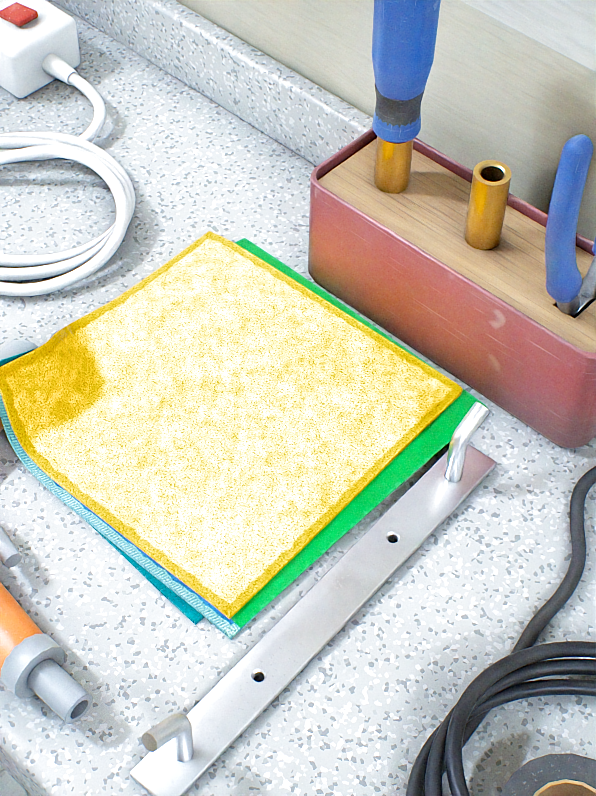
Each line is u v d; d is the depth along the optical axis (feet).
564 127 2.430
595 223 2.509
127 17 3.078
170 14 2.964
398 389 2.502
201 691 2.147
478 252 2.418
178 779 2.037
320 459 2.401
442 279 2.398
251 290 2.652
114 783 2.052
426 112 2.655
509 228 2.456
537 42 2.364
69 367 2.465
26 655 2.072
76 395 2.471
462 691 2.152
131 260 2.730
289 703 2.136
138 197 2.843
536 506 2.372
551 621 2.231
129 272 2.709
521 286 2.367
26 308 2.646
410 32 2.229
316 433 2.437
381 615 2.235
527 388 2.405
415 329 2.537
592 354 2.255
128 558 2.288
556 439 2.429
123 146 2.942
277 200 2.843
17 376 2.378
